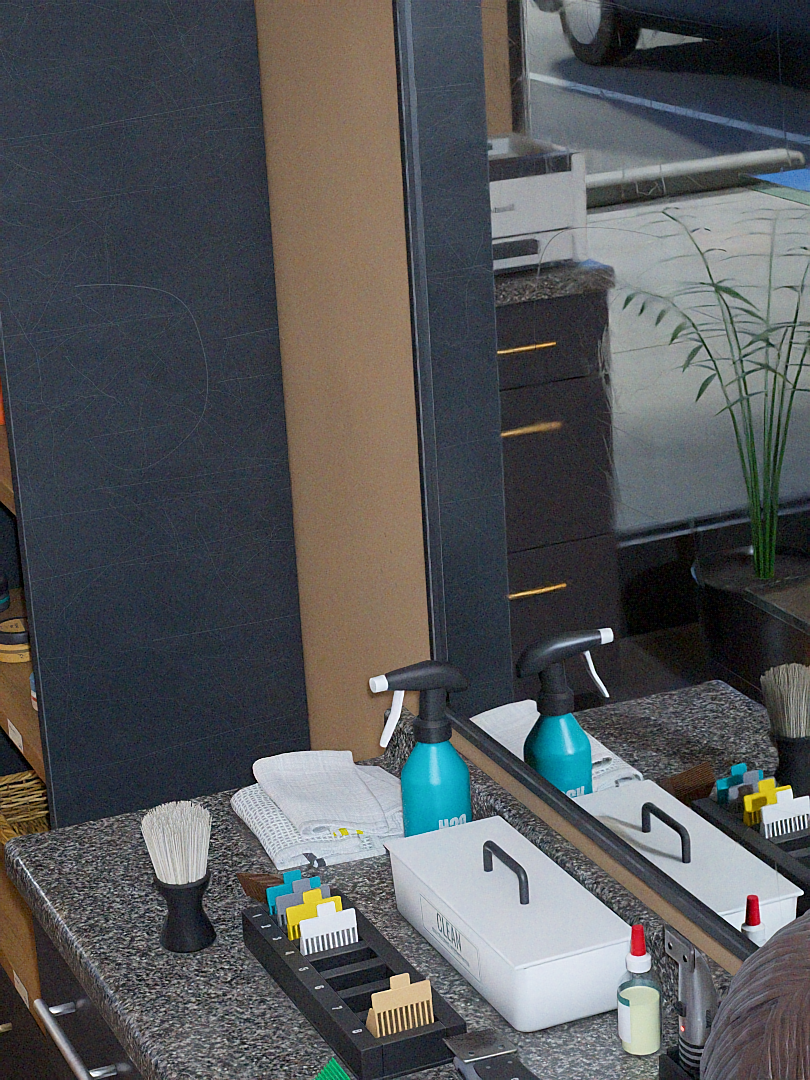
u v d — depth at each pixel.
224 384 2.656
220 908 2.225
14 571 3.325
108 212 2.554
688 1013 1.822
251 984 2.088
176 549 2.685
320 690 2.754
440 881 2.102
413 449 2.376
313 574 2.707
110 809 2.736
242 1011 2.045
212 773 2.775
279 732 2.795
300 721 2.802
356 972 2.034
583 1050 1.955
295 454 2.692
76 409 2.597
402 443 2.399
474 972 2.041
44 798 3.368
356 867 2.288
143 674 2.709
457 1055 1.878
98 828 2.402
